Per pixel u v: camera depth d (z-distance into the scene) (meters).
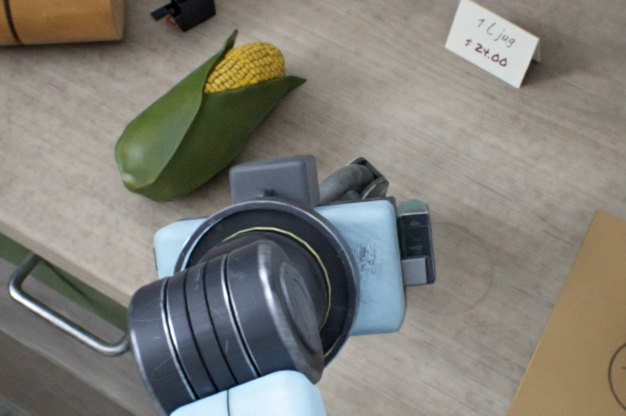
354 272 0.386
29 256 0.792
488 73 0.759
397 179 0.715
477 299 0.670
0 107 0.745
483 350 0.653
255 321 0.303
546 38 0.774
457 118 0.739
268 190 0.415
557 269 0.681
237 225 0.393
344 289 0.390
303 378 0.306
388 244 0.411
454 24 0.756
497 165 0.720
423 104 0.745
